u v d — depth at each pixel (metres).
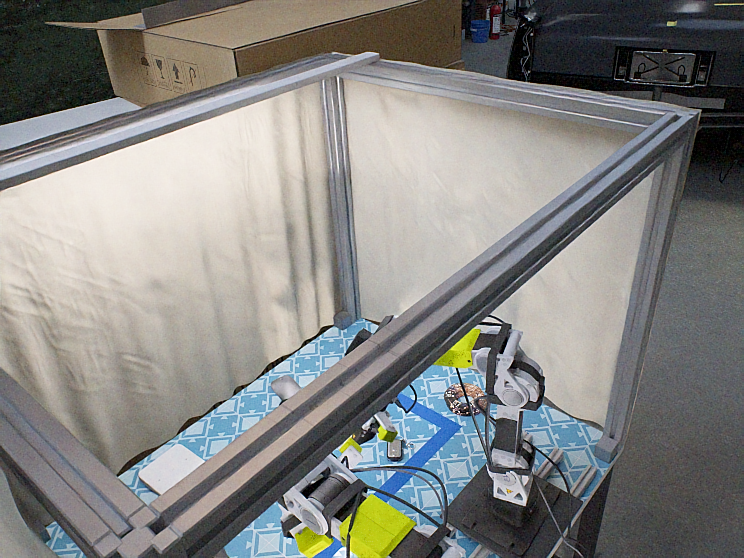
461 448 1.424
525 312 1.455
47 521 1.307
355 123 1.539
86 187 1.153
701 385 2.575
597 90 3.975
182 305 1.400
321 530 0.839
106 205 1.190
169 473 1.380
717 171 4.302
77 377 1.262
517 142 1.262
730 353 2.731
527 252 0.669
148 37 1.615
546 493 1.268
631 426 2.409
